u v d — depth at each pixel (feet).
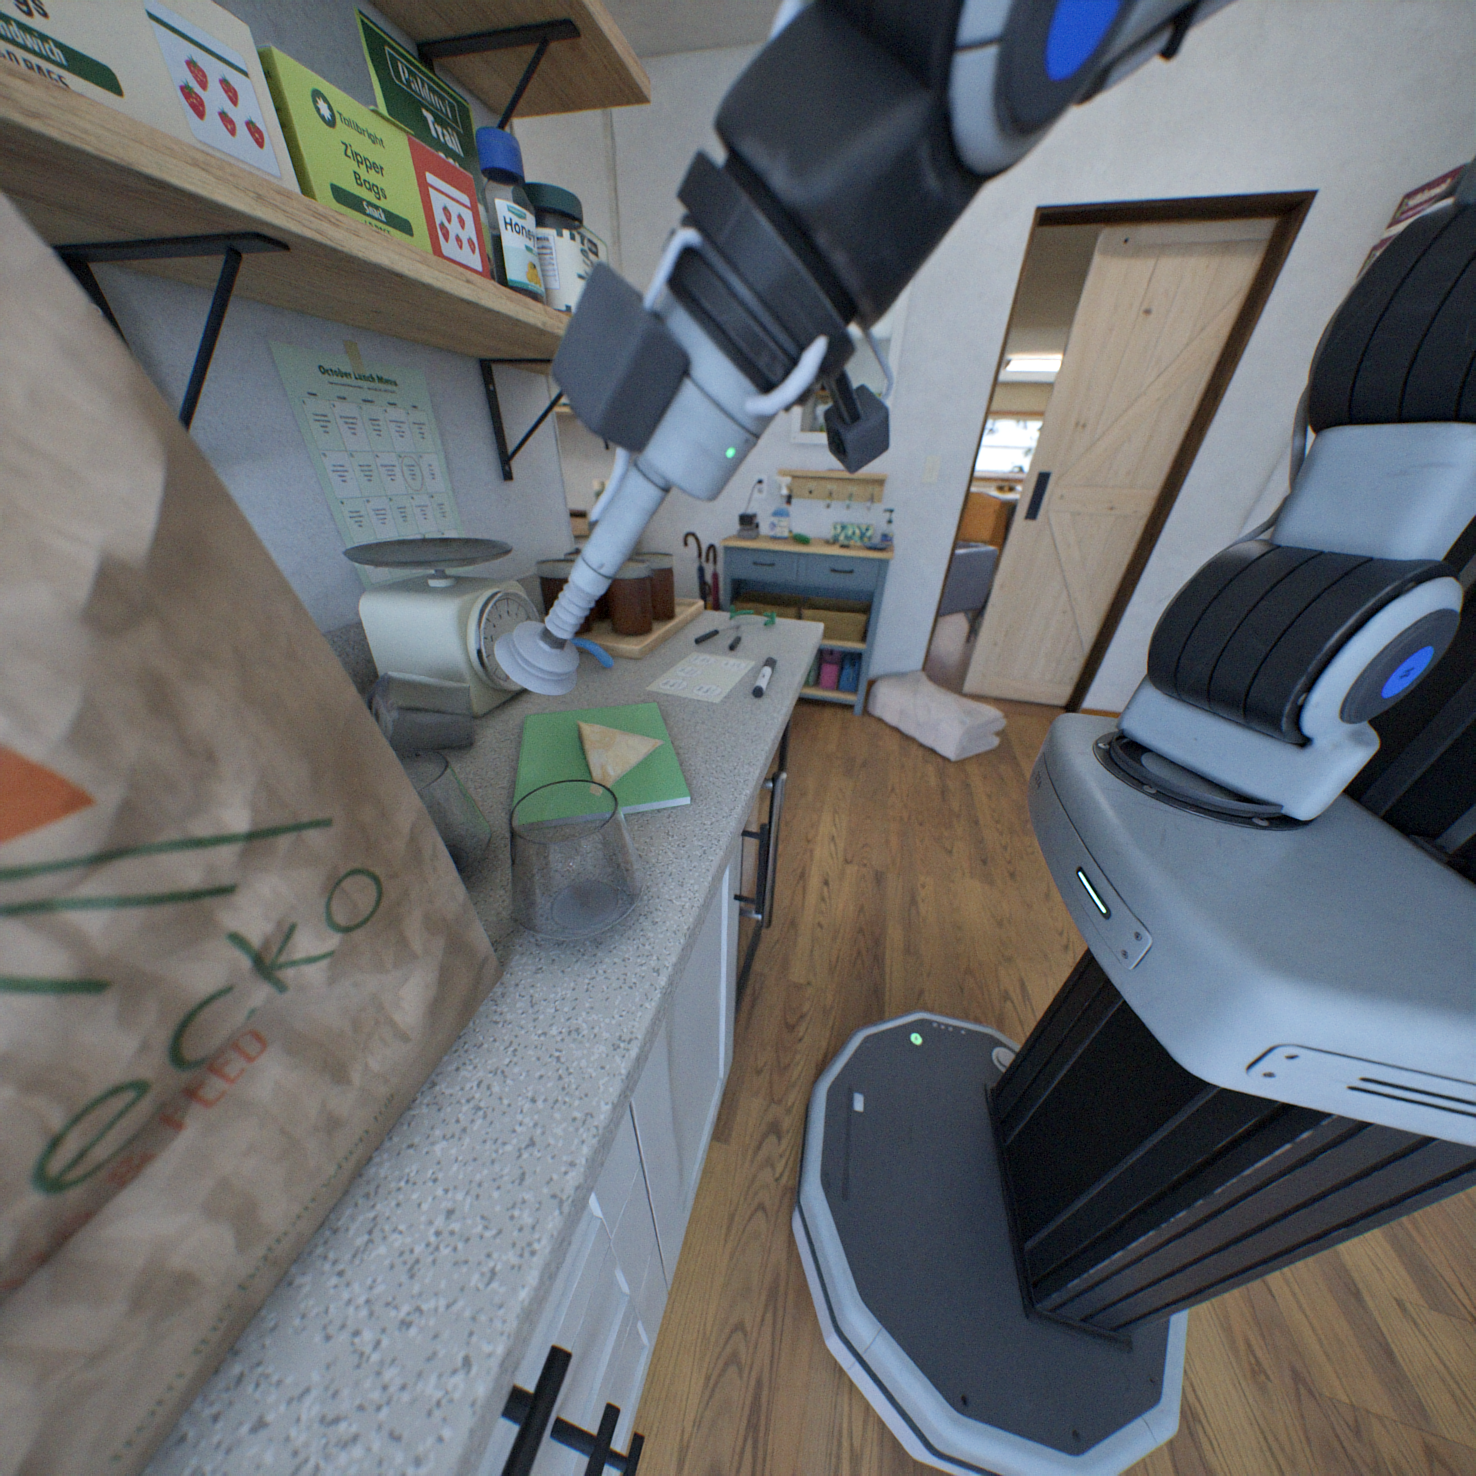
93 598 0.397
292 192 1.106
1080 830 1.105
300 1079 0.625
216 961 0.510
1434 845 0.980
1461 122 5.004
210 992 0.508
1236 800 1.108
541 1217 0.729
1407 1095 0.709
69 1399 0.443
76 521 0.405
